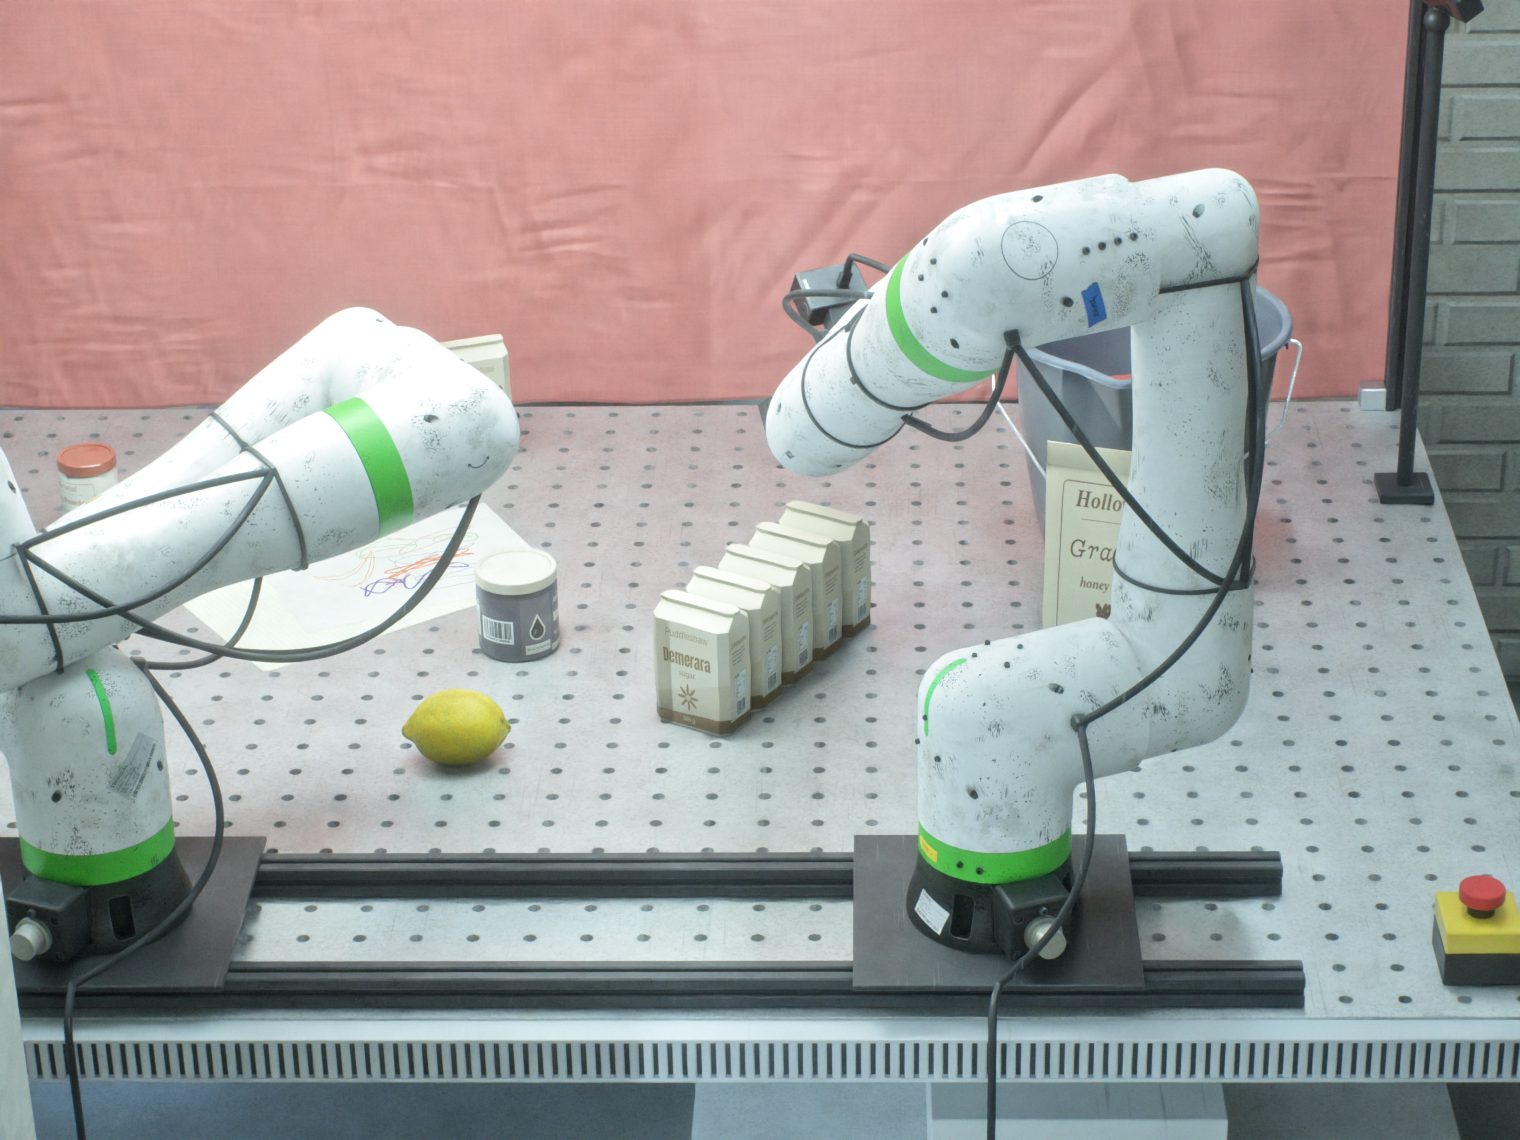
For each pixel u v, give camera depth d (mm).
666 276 4090
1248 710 3456
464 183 4036
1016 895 2957
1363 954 3057
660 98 3992
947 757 2944
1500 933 2985
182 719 3053
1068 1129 3472
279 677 3558
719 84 3987
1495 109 4710
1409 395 3835
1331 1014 2974
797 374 3132
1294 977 2972
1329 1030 2958
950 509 3883
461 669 3566
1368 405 4097
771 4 3945
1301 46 3942
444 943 3102
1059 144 4004
